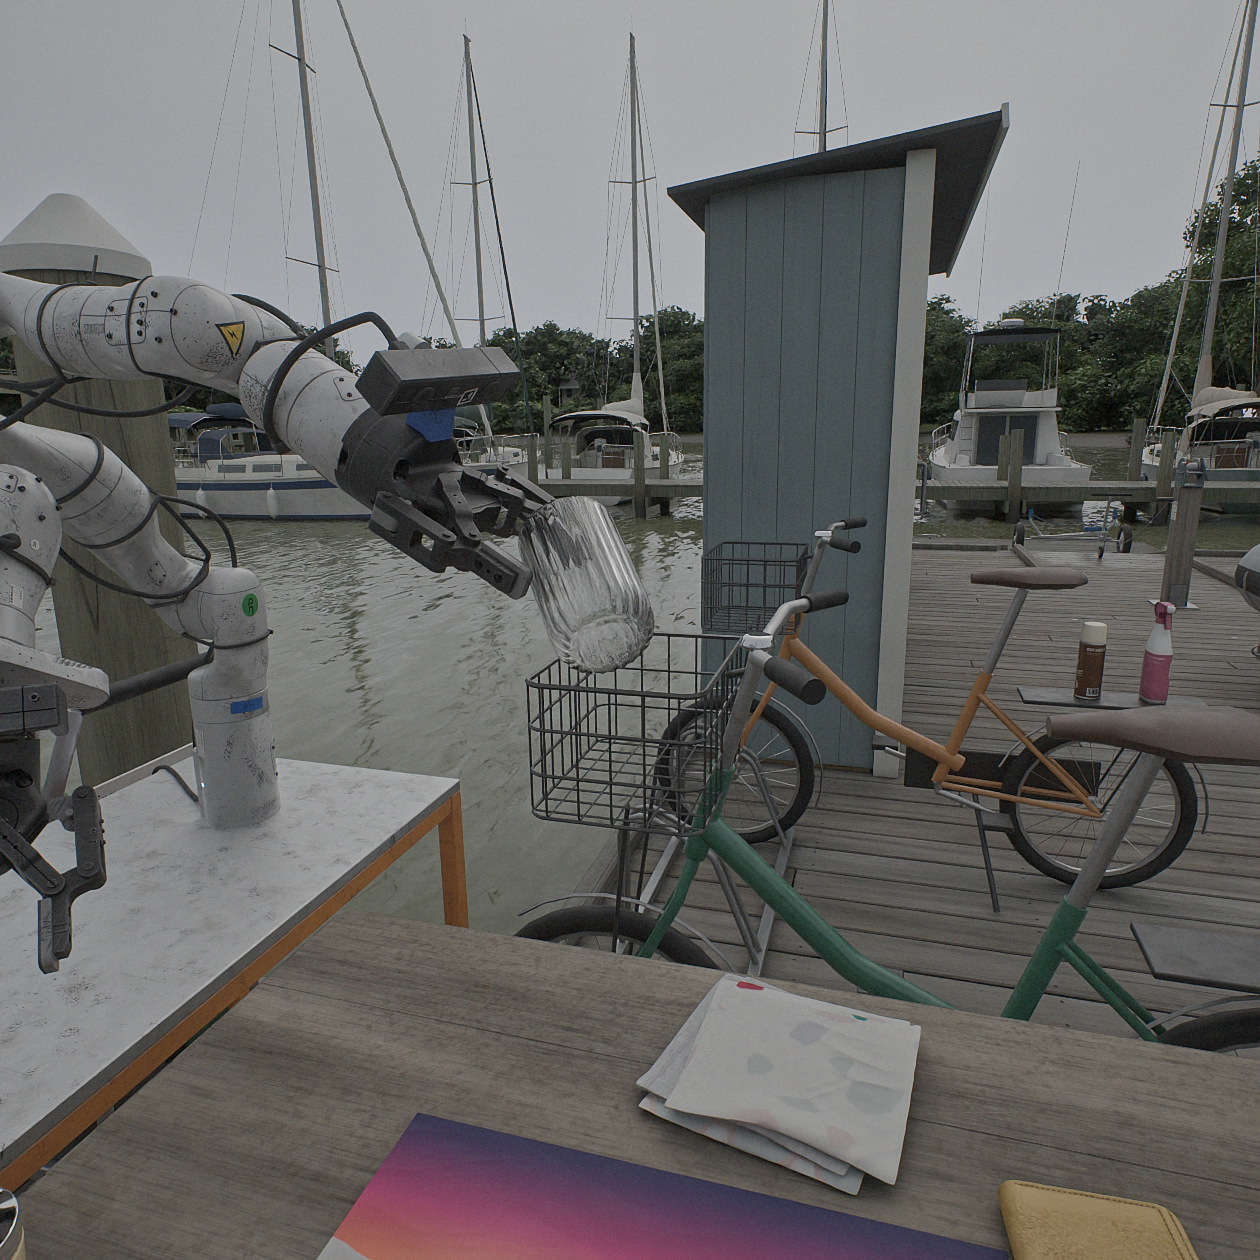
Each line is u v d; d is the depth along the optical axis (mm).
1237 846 2683
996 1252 465
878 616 3140
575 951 742
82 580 1953
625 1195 502
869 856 2652
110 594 1969
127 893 948
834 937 1354
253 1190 512
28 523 604
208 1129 557
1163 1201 497
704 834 1365
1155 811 2931
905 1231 478
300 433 583
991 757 2515
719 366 3105
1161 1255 447
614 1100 577
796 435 3082
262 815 1118
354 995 688
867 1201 499
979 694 2395
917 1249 467
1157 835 2761
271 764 1127
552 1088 588
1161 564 7962
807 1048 604
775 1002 653
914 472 2973
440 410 565
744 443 3140
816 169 2858
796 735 2582
